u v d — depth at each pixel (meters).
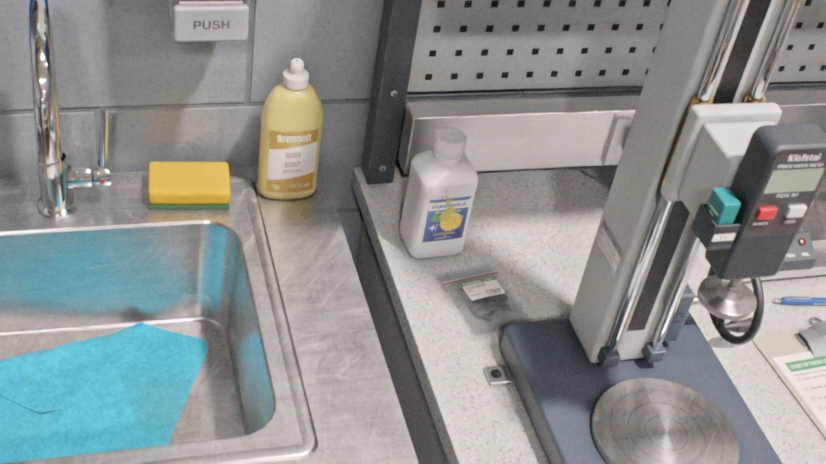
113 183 1.527
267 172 1.520
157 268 1.522
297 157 1.507
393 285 1.479
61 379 1.467
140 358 1.519
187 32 1.322
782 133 0.988
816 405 1.397
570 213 1.637
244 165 1.603
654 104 1.147
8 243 1.435
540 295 1.490
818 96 1.708
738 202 1.013
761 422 1.366
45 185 1.432
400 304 1.451
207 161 1.581
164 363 1.518
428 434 1.436
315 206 1.554
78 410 1.433
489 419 1.311
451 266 1.511
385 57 1.484
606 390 1.310
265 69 1.504
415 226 1.478
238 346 1.490
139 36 1.423
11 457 1.367
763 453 1.268
